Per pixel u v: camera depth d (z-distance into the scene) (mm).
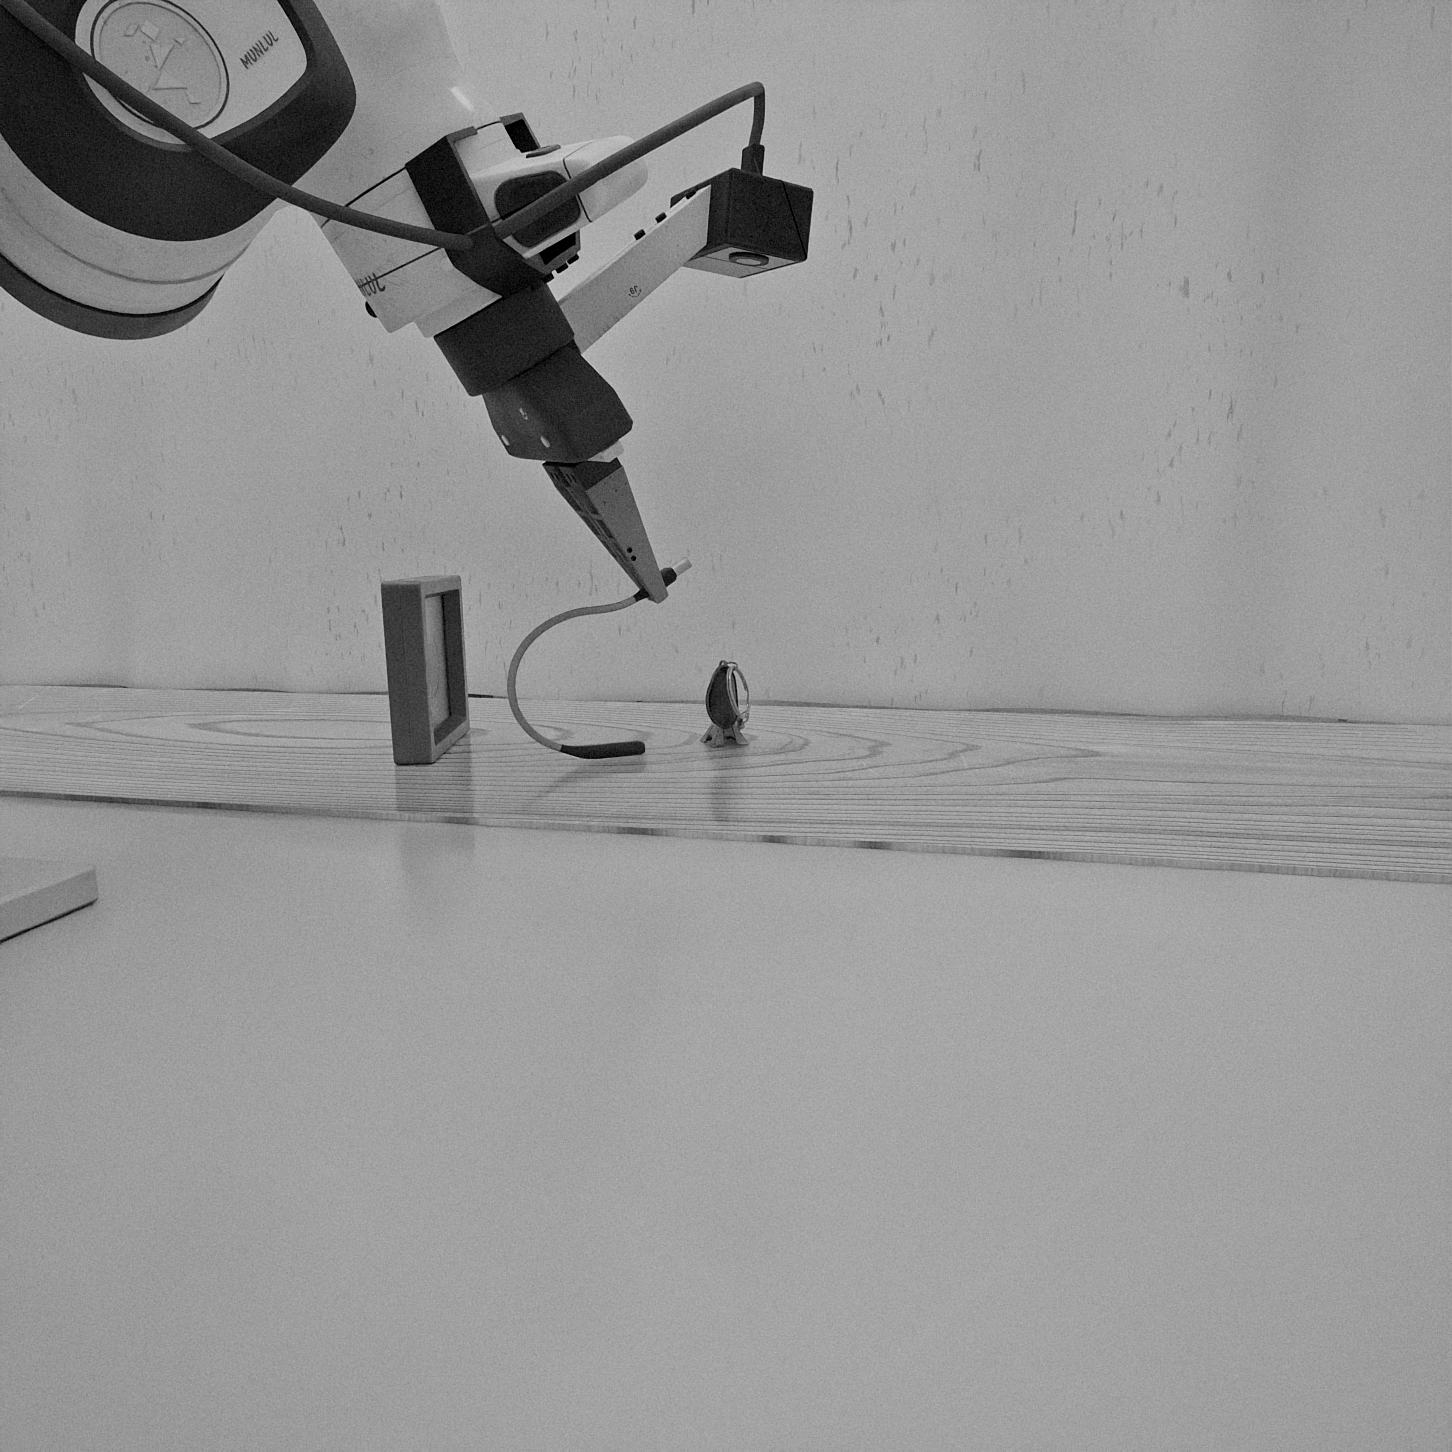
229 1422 129
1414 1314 144
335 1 339
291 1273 155
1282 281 581
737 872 341
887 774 469
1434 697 590
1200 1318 144
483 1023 235
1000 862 348
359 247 383
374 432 736
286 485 747
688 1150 185
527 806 419
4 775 488
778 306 659
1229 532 607
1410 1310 145
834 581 679
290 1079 212
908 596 660
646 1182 176
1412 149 555
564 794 438
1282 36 556
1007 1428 126
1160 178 588
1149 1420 127
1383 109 557
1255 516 607
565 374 414
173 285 367
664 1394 132
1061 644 653
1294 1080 207
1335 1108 196
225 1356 139
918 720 609
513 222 363
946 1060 216
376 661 772
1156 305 599
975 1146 185
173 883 337
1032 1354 138
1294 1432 125
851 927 291
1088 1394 131
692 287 659
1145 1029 229
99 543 810
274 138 322
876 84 617
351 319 720
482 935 289
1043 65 590
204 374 757
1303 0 552
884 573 665
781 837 373
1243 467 600
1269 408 595
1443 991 246
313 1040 228
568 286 669
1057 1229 163
